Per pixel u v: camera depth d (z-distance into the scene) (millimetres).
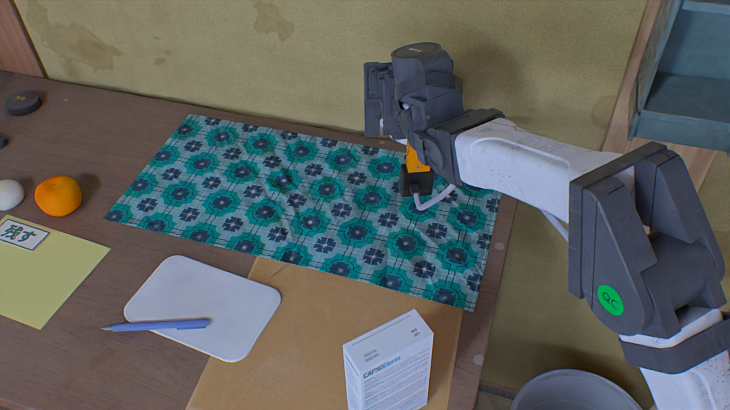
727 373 497
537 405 1335
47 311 854
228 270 894
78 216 981
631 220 473
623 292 479
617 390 1258
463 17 899
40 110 1182
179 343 812
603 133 959
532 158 559
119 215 978
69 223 971
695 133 787
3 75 1271
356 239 925
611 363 1341
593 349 1328
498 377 1517
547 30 873
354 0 936
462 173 653
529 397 1293
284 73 1075
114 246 934
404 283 865
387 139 1104
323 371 776
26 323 841
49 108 1185
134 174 1045
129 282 886
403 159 1045
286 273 886
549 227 1127
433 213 956
